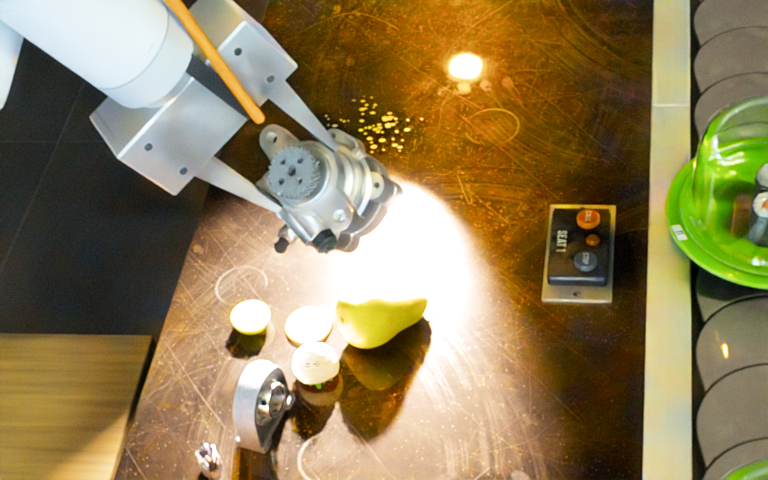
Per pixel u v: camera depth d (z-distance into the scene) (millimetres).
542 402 1348
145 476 1345
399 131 1644
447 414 1352
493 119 1638
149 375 1432
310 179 1107
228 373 1421
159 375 1430
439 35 1760
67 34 899
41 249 2639
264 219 1569
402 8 1808
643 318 1405
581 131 1606
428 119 1652
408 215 1546
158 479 1341
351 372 1403
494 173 1575
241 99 1006
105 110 1018
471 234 1514
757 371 939
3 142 2872
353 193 1150
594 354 1381
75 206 2710
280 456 1342
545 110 1638
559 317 1419
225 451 1354
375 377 1395
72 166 2793
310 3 1839
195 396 1406
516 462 1305
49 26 890
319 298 1477
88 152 2817
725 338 962
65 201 2724
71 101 2939
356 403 1375
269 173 1125
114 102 1016
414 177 1587
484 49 1730
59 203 2722
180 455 1357
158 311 2493
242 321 1446
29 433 1593
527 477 1292
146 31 933
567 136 1603
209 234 1563
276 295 1487
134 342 1669
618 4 1759
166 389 1417
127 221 2663
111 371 1642
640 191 1528
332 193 1123
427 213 1545
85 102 2928
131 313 2497
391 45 1757
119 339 1675
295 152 1117
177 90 980
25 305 2543
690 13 1225
